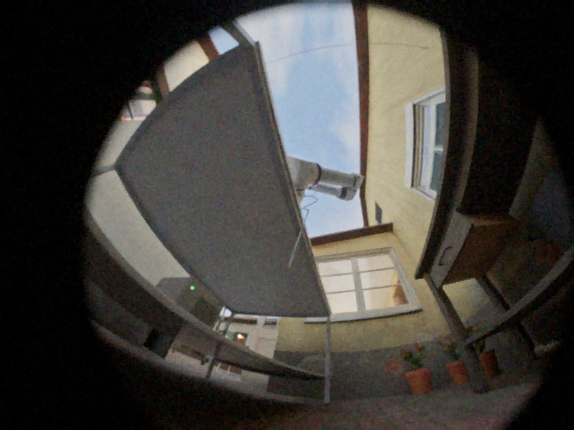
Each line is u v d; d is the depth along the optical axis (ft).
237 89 1.002
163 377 1.060
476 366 1.216
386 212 10.503
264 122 1.250
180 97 0.865
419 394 2.390
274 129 1.351
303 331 5.347
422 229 5.600
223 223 2.288
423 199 5.071
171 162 1.446
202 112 1.095
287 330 5.465
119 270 0.247
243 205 2.077
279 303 4.114
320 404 2.468
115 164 1.026
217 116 1.178
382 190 10.434
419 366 3.028
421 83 2.658
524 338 1.090
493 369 1.384
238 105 1.139
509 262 1.798
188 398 0.860
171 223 2.226
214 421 0.634
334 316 5.872
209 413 0.745
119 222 1.811
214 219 2.225
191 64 2.390
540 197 0.611
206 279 3.528
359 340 4.698
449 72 0.717
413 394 2.532
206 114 1.127
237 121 1.271
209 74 0.772
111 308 1.387
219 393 1.647
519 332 1.212
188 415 0.530
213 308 1.787
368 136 10.509
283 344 4.984
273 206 2.108
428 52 1.656
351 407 2.123
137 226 2.375
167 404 0.505
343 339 4.842
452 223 1.675
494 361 1.463
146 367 0.996
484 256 1.698
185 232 2.399
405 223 7.342
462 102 0.914
